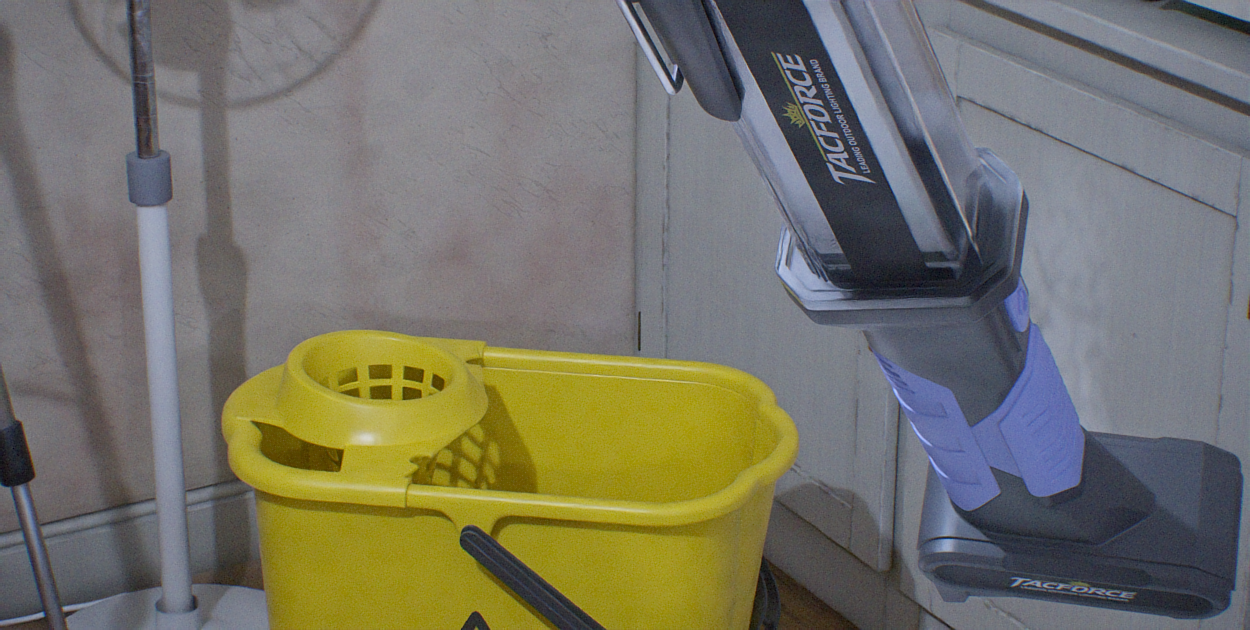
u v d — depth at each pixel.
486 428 2.623
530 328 3.212
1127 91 2.381
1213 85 2.225
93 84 2.828
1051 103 2.448
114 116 2.852
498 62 3.067
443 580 2.360
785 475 2.993
